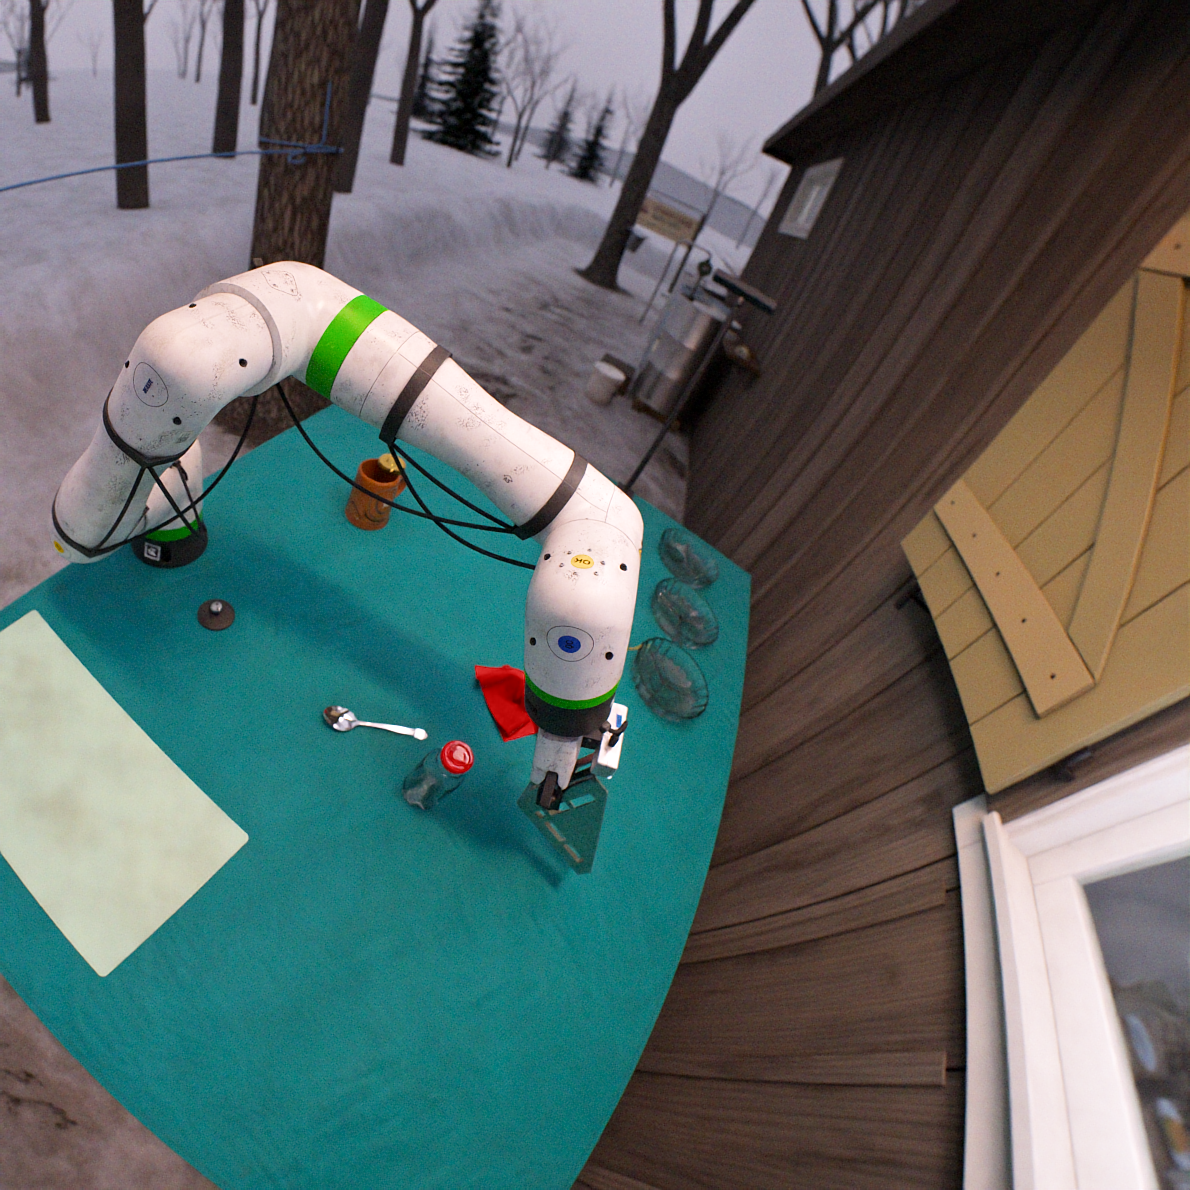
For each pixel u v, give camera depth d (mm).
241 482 1171
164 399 437
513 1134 435
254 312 458
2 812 658
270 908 632
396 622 967
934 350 756
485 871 684
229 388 453
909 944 340
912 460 791
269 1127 443
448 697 874
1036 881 221
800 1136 288
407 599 1005
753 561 1569
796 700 959
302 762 775
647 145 5048
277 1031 527
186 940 591
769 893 692
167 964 568
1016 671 324
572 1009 548
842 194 1625
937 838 389
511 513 526
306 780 757
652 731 860
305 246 2161
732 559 1789
